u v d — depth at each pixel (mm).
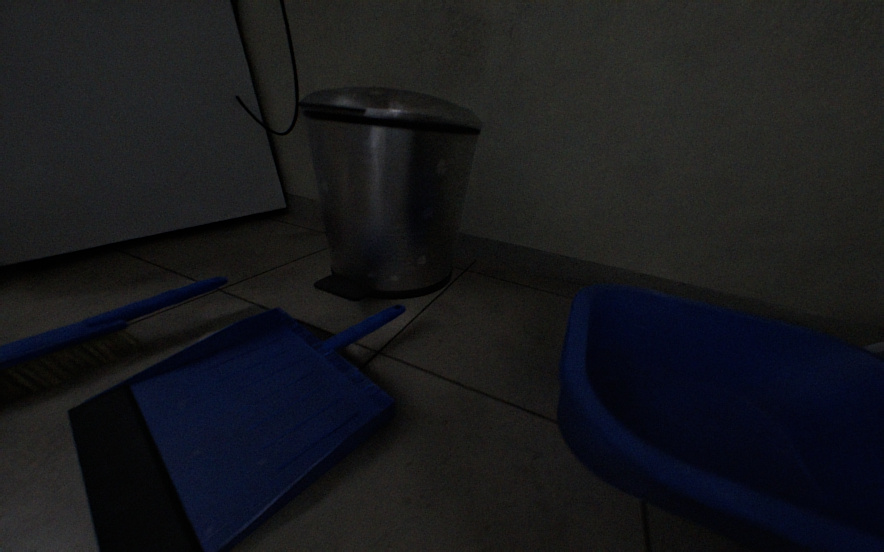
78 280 476
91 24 416
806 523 154
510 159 536
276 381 334
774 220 437
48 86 406
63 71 412
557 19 399
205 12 513
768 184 415
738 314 349
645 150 448
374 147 333
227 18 543
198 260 572
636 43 383
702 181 443
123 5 433
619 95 421
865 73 327
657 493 230
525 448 294
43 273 484
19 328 372
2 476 232
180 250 602
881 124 344
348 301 495
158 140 531
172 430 273
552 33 410
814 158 382
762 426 342
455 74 489
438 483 258
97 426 271
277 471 251
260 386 326
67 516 215
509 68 454
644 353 414
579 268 603
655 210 492
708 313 359
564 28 402
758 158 403
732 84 372
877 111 339
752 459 303
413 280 493
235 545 208
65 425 272
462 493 253
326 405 313
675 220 489
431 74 503
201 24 515
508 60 448
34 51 386
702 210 466
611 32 386
